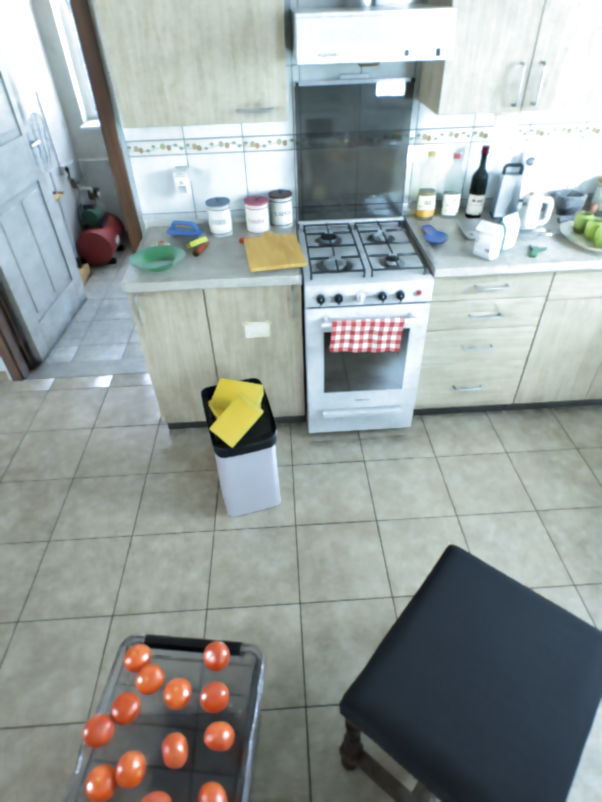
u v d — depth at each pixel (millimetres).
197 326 2079
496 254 1967
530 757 1010
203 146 2155
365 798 1367
